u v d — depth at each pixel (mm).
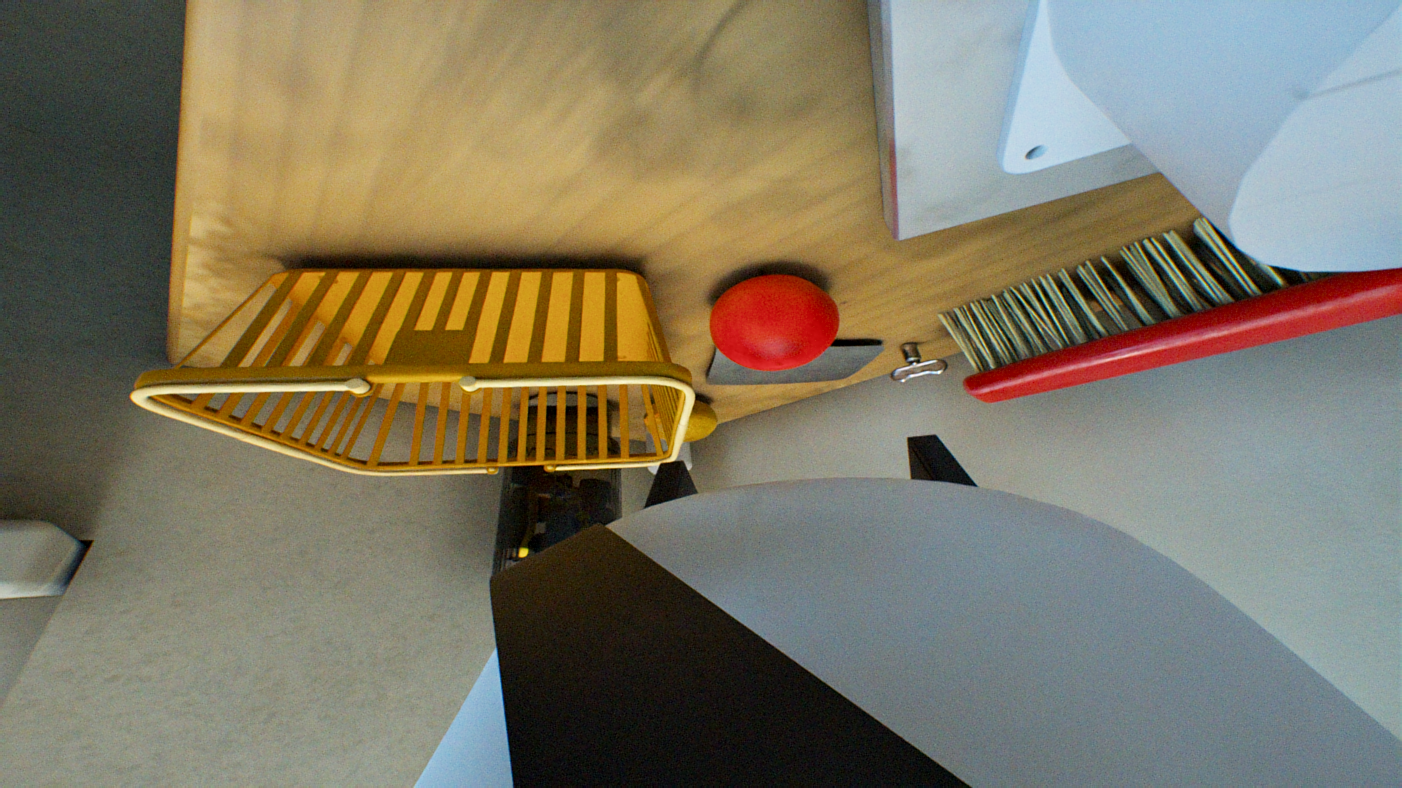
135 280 273
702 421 340
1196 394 227
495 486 365
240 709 229
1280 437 205
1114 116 94
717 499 51
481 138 137
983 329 258
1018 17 100
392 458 324
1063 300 220
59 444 227
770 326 189
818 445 362
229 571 247
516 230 175
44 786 186
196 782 211
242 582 249
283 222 165
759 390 356
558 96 127
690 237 184
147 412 253
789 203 169
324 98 124
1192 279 235
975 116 123
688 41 115
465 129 134
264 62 114
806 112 135
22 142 266
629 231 179
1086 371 214
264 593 252
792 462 373
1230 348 193
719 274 209
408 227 171
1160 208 183
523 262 194
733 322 196
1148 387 240
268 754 229
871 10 106
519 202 162
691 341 271
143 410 252
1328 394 200
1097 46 84
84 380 242
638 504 453
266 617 249
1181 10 65
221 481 260
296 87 121
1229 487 211
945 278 222
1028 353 231
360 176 148
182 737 214
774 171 155
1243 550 202
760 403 386
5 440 217
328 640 261
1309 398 203
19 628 269
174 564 235
